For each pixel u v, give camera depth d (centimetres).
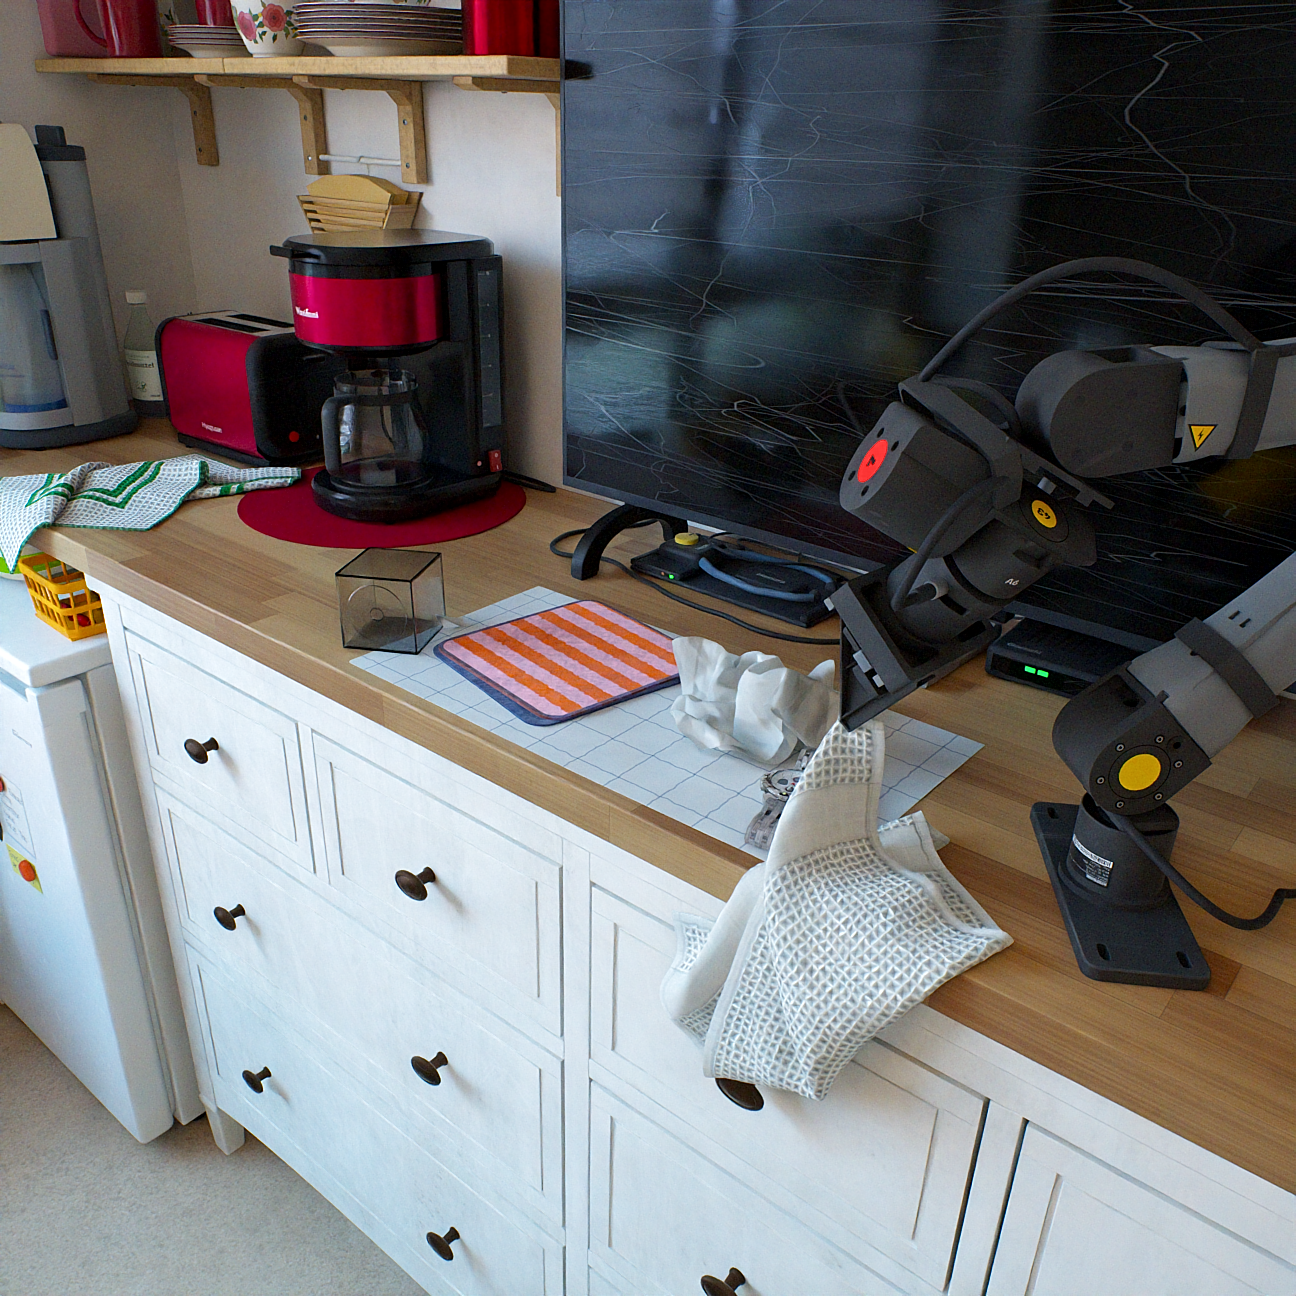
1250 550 88.9
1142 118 84.0
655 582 126.0
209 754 129.9
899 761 92.2
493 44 116.8
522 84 125.4
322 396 160.0
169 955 163.1
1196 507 90.4
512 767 92.1
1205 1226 65.1
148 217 189.2
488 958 105.5
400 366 148.7
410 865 109.1
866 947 71.9
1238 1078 62.5
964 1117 74.2
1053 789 89.1
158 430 178.0
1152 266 56.3
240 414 156.1
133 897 156.0
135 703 138.5
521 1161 114.0
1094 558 63.6
